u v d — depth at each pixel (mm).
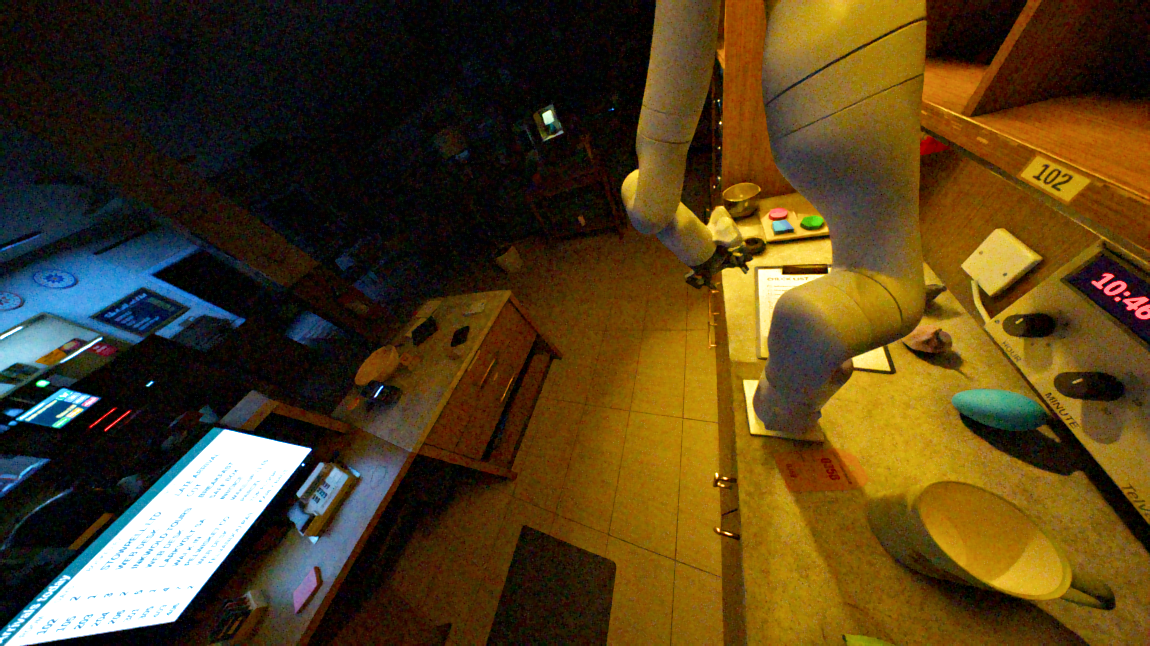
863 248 223
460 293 3357
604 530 1139
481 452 1232
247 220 2136
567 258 2883
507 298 1403
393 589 1198
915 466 348
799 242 697
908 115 155
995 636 246
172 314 4139
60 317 3266
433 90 4606
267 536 896
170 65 1939
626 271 2329
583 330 2042
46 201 2480
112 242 3663
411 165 6098
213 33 1908
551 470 1411
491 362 1264
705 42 206
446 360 1199
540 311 2421
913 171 171
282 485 881
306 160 5751
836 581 311
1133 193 121
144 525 636
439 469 1203
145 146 1690
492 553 1240
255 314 6891
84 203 2905
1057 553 207
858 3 138
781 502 380
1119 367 222
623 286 2208
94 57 1553
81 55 1497
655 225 348
